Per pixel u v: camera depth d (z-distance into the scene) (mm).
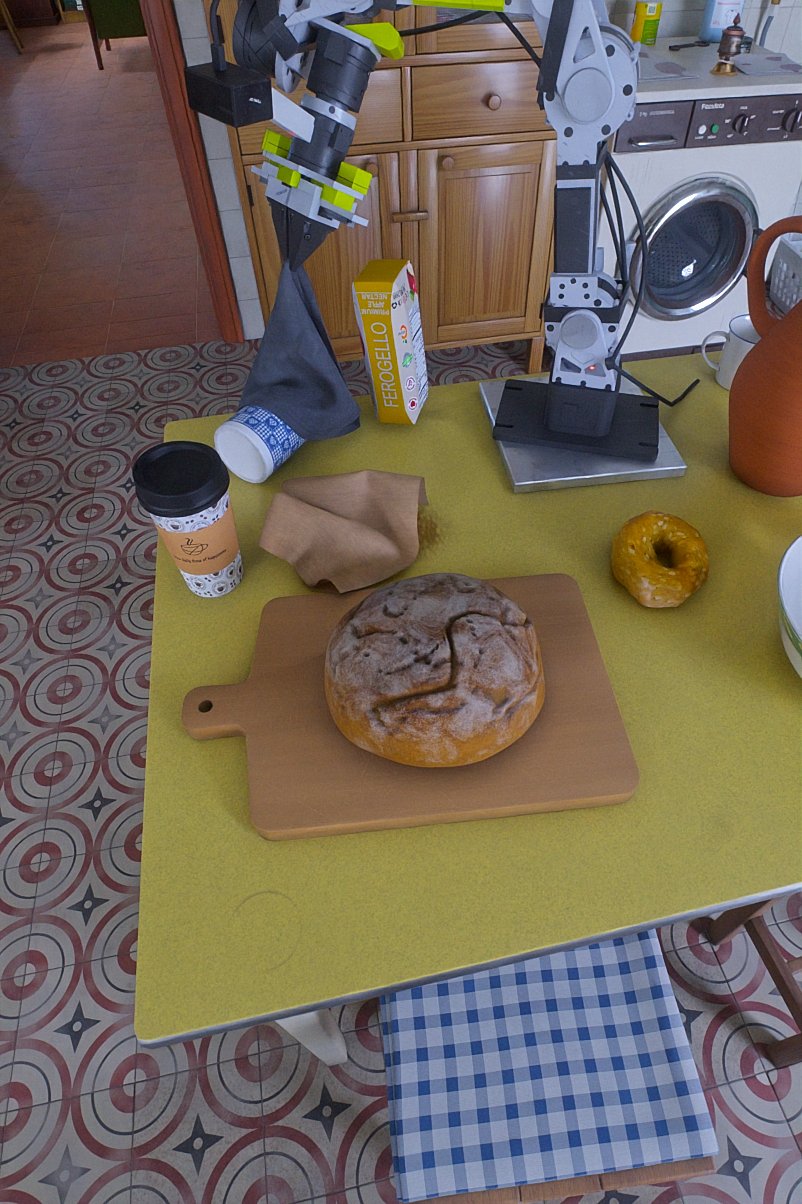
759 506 832
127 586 1771
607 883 550
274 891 548
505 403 926
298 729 617
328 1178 1012
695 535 741
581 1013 758
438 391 992
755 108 1739
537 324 2232
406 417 905
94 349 2520
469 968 517
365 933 527
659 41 2002
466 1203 660
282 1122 1056
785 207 1961
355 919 534
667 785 603
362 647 576
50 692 1567
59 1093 1080
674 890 545
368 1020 1144
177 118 1988
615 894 544
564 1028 749
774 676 674
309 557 736
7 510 1962
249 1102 1072
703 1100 703
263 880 554
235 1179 1011
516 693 561
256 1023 499
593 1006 763
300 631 688
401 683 549
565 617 696
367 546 770
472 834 577
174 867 560
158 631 717
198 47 1882
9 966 1199
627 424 894
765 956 1066
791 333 721
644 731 637
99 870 1307
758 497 842
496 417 905
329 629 689
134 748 1473
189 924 532
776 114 1760
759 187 1901
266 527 746
